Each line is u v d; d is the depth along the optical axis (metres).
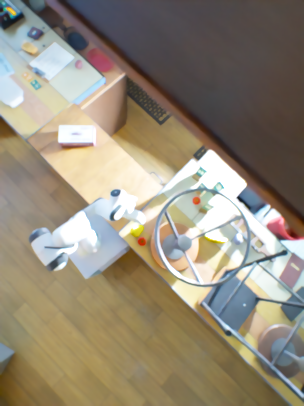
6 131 3.000
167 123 3.214
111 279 2.756
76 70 2.076
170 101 0.184
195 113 0.176
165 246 1.798
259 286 1.839
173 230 1.358
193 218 1.902
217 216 1.922
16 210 2.818
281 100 0.120
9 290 2.637
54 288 2.683
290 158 0.142
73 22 0.198
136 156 3.082
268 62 0.111
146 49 0.165
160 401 2.544
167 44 0.148
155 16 0.139
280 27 0.097
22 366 2.498
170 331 2.697
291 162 0.143
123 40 0.175
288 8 0.090
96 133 1.974
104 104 2.429
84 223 1.309
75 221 1.296
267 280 1.853
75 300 2.677
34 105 1.977
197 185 1.959
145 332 2.673
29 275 2.687
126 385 2.548
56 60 2.073
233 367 2.675
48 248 1.229
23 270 2.692
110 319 2.669
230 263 1.855
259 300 1.783
